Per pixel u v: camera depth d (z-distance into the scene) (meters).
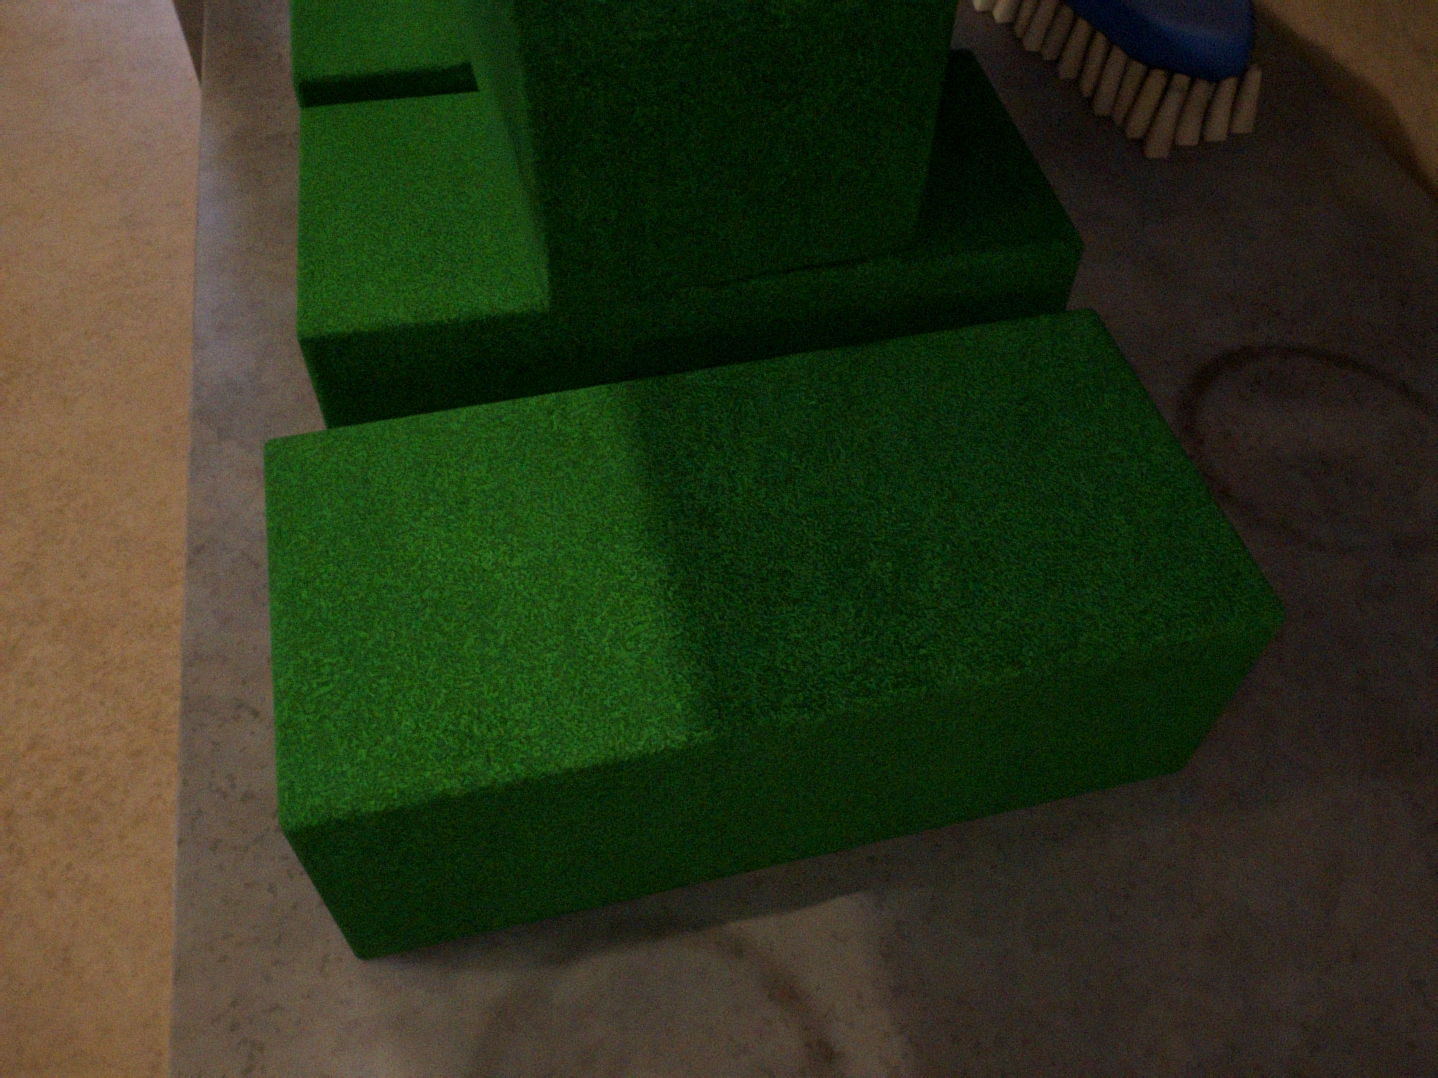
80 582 0.571
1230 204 0.513
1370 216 0.511
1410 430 0.437
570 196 0.317
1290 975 0.317
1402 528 0.409
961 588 0.291
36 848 0.492
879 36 0.306
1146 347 0.459
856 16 0.300
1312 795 0.349
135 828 0.498
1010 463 0.315
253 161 0.516
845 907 0.326
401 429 0.318
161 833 0.497
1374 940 0.323
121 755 0.518
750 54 0.300
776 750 0.278
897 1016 0.309
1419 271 0.490
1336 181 0.525
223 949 0.315
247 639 0.372
